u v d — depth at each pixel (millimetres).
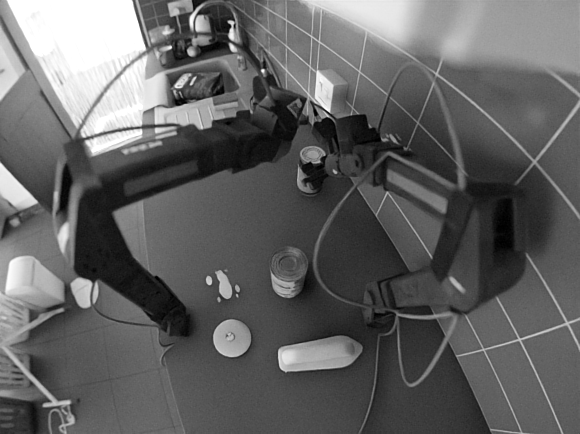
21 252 1692
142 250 1717
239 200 739
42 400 1100
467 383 456
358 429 429
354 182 764
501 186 207
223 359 515
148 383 1251
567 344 226
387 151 345
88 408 1126
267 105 370
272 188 760
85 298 1497
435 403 442
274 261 523
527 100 225
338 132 472
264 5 903
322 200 735
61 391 1156
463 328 458
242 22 1288
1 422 770
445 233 235
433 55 339
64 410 1093
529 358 295
